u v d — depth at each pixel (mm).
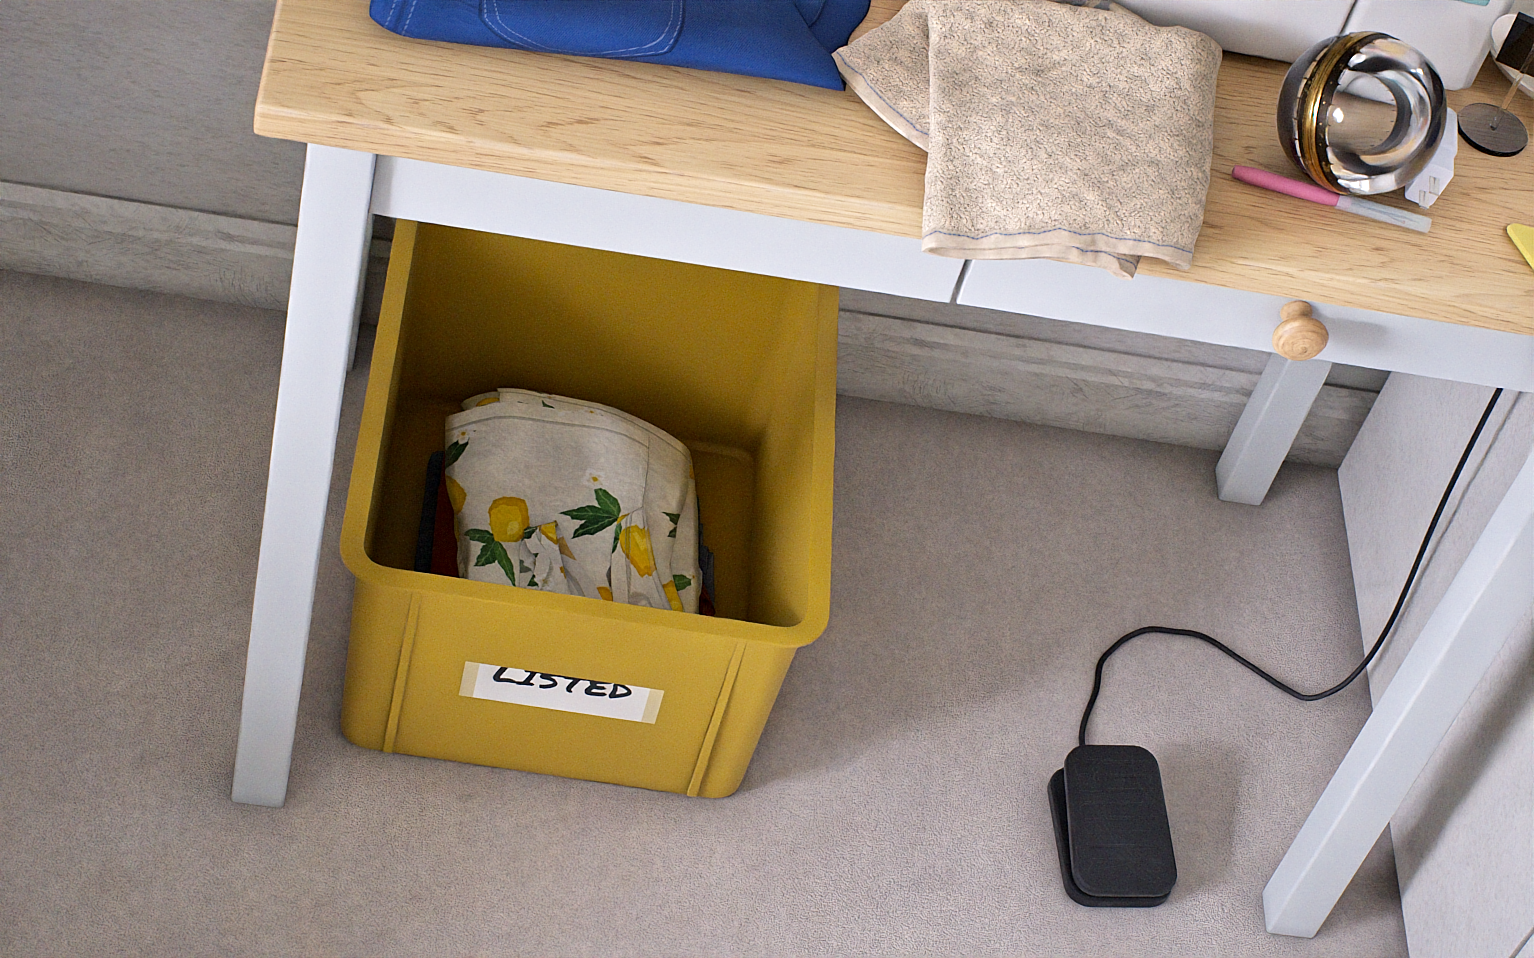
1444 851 2293
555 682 2202
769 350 2475
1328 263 1750
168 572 2362
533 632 2155
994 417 2664
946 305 2576
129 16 2343
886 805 2353
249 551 2392
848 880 2297
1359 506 2605
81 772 2222
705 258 1795
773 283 2418
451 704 2231
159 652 2309
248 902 2177
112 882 2165
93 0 2331
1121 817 2336
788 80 1739
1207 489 2658
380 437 2185
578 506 2336
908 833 2339
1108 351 2613
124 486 2411
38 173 2475
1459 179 1828
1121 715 2463
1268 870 2386
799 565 2228
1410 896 2349
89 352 2498
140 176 2476
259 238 2512
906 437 2625
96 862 2173
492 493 2325
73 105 2416
